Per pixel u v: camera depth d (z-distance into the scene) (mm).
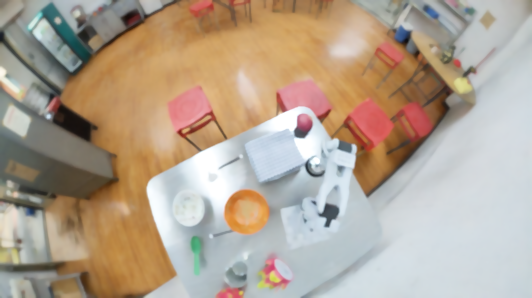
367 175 1296
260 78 1677
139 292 842
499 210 126
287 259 458
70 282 491
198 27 2160
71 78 2052
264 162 511
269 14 2266
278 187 549
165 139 1416
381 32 2252
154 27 2334
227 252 464
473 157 390
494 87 534
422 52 895
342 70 1756
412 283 213
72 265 754
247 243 478
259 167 506
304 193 541
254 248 472
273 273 369
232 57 1816
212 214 511
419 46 930
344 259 449
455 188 377
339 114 1520
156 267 973
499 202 139
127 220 1106
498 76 533
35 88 1066
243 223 489
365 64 1829
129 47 2133
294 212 490
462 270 125
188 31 2130
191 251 458
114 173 1269
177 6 2680
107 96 1678
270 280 355
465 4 735
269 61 1781
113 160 1322
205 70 1741
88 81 1885
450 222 277
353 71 1761
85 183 924
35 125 375
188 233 482
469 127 618
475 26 795
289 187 549
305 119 564
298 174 565
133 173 1281
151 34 2224
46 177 523
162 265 987
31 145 328
